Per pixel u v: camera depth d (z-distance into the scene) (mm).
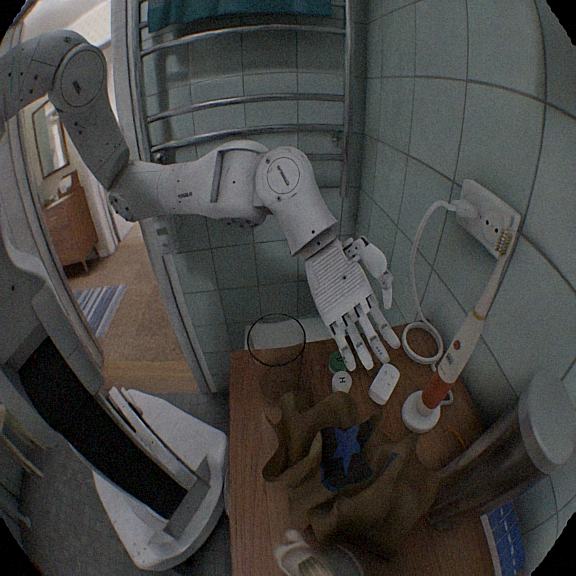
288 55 503
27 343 216
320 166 683
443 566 124
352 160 681
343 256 310
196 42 446
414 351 369
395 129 465
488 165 231
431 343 376
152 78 471
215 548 641
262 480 241
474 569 98
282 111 586
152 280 1969
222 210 304
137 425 603
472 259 293
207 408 1147
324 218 291
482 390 263
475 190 245
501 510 130
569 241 114
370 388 317
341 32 415
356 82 554
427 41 274
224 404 1171
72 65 155
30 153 1423
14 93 88
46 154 1522
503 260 145
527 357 181
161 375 1274
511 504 127
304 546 180
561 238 126
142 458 412
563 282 126
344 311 315
